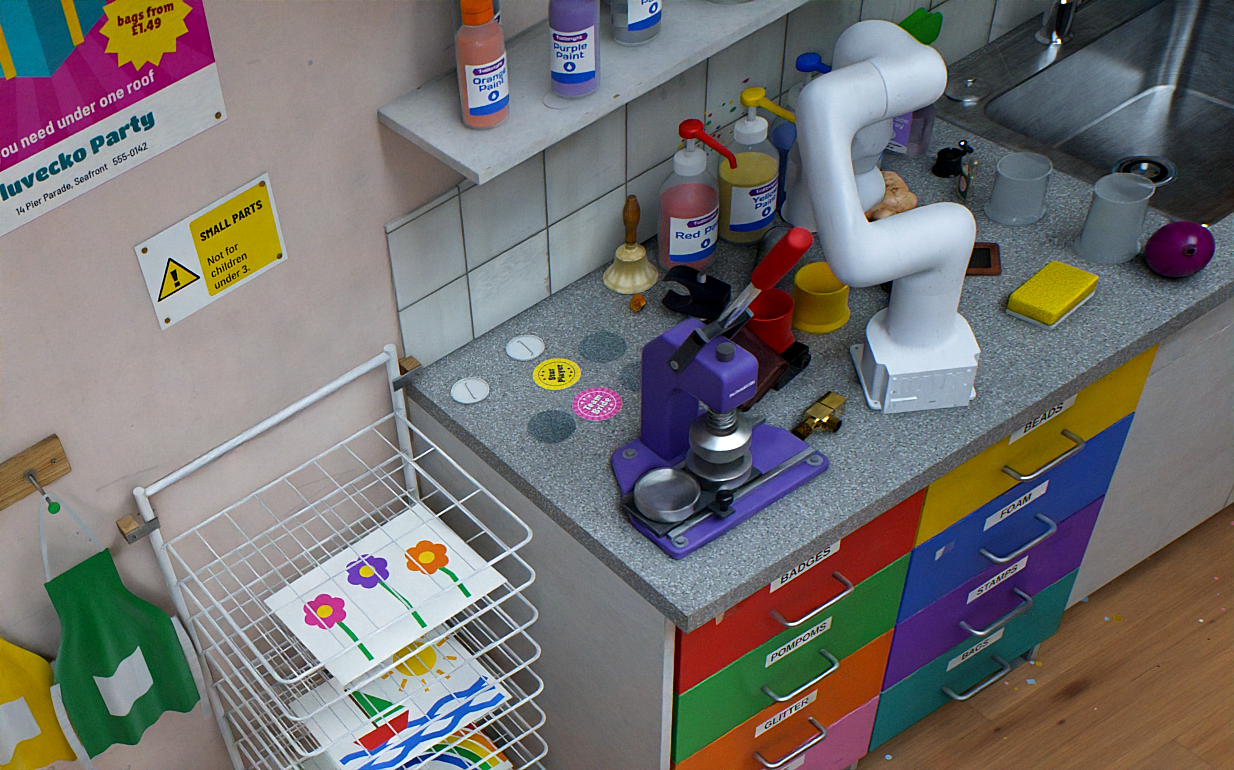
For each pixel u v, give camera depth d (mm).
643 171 2220
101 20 1669
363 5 1821
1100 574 2478
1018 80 2325
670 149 2217
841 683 2259
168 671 2320
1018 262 2074
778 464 1936
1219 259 1977
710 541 1902
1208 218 2025
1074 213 2106
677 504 1901
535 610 2166
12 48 1641
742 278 2207
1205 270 1971
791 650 2109
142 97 1755
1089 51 2349
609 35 1890
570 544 2040
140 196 1845
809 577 1997
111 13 1669
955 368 1887
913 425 1936
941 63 1751
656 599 1891
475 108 1806
